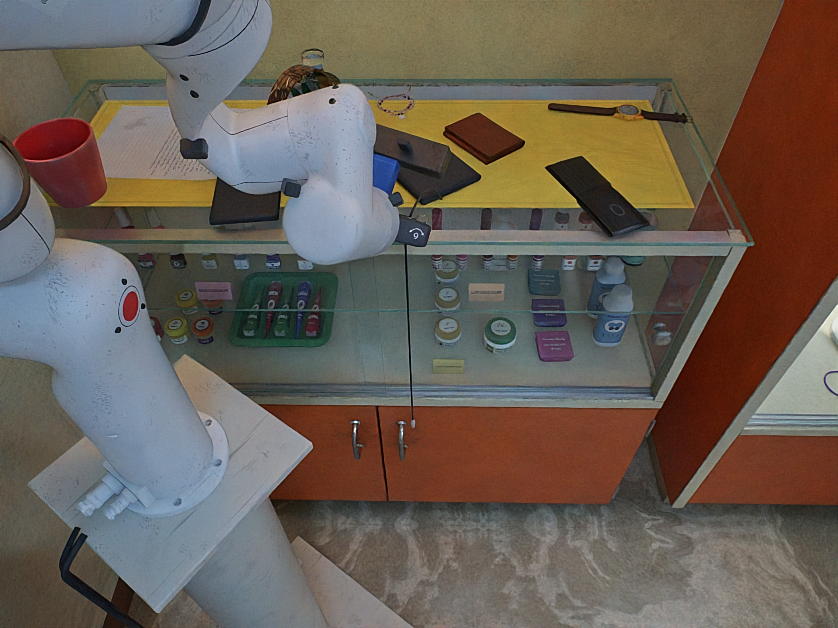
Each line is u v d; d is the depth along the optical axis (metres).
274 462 0.672
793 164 1.001
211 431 0.687
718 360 1.259
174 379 0.569
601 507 1.579
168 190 0.934
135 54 1.127
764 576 1.462
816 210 0.940
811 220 0.953
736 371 1.184
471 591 1.448
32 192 0.378
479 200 0.909
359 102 0.515
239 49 0.384
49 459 1.129
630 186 0.926
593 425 1.226
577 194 0.906
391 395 1.166
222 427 0.702
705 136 1.233
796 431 1.218
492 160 0.970
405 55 1.118
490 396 1.162
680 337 1.030
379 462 1.365
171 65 0.385
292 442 0.688
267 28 0.396
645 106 1.074
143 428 0.544
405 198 0.914
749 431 1.222
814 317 0.958
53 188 0.868
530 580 1.463
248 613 0.865
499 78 1.148
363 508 1.586
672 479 1.494
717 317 1.264
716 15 1.053
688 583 1.453
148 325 0.508
